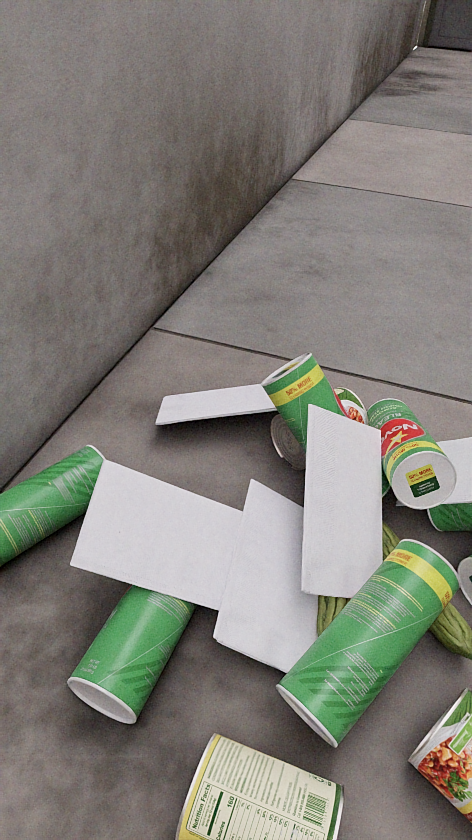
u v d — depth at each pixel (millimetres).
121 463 670
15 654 485
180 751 429
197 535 510
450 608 491
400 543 488
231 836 334
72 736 434
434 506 540
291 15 1181
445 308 989
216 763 360
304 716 449
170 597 467
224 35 884
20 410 630
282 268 1092
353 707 404
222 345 878
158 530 491
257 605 490
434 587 446
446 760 374
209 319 934
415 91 2730
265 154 1268
